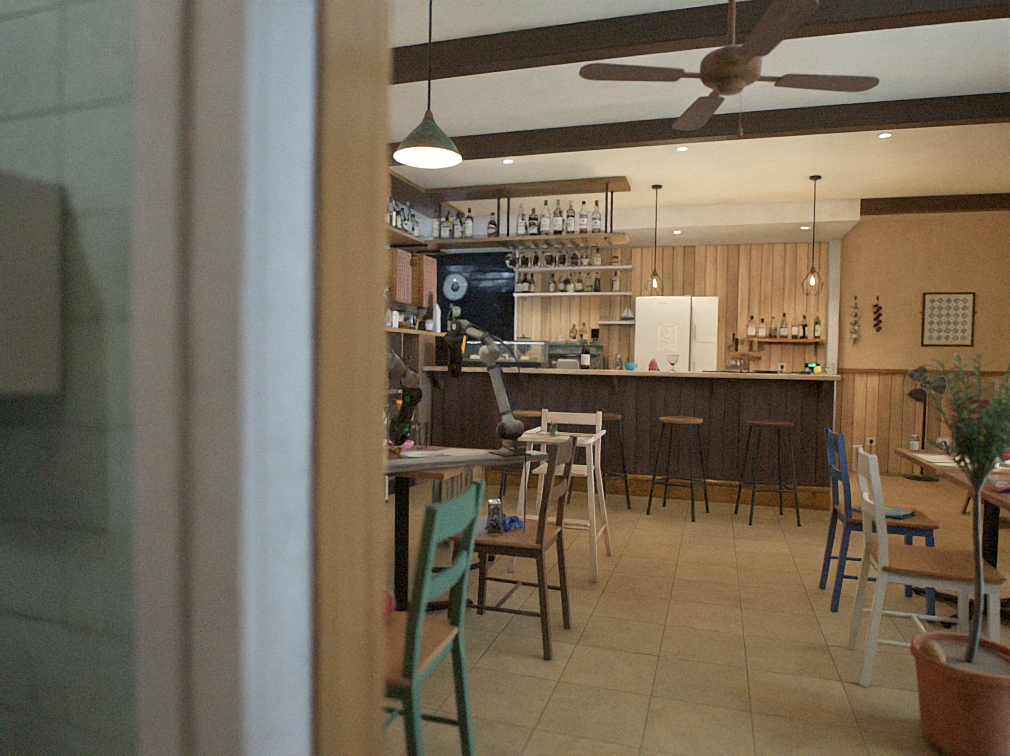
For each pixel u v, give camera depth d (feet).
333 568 2.786
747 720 7.073
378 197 3.062
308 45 2.568
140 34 2.367
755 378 17.111
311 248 2.637
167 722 2.379
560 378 19.453
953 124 12.542
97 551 3.102
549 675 8.055
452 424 20.537
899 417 23.348
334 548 2.790
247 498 2.313
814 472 17.443
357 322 2.918
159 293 2.324
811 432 17.435
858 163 16.683
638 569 12.256
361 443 2.982
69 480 3.142
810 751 6.497
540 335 27.257
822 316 24.012
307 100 2.576
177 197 2.294
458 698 5.855
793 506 17.657
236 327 2.275
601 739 6.688
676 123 8.844
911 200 19.753
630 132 14.136
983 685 6.089
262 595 2.404
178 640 2.353
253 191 2.295
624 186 18.939
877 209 20.044
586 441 11.118
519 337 26.569
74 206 3.078
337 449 2.792
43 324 3.002
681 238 23.943
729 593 11.032
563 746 6.555
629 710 7.261
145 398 2.408
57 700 3.222
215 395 2.311
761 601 10.672
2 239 2.809
